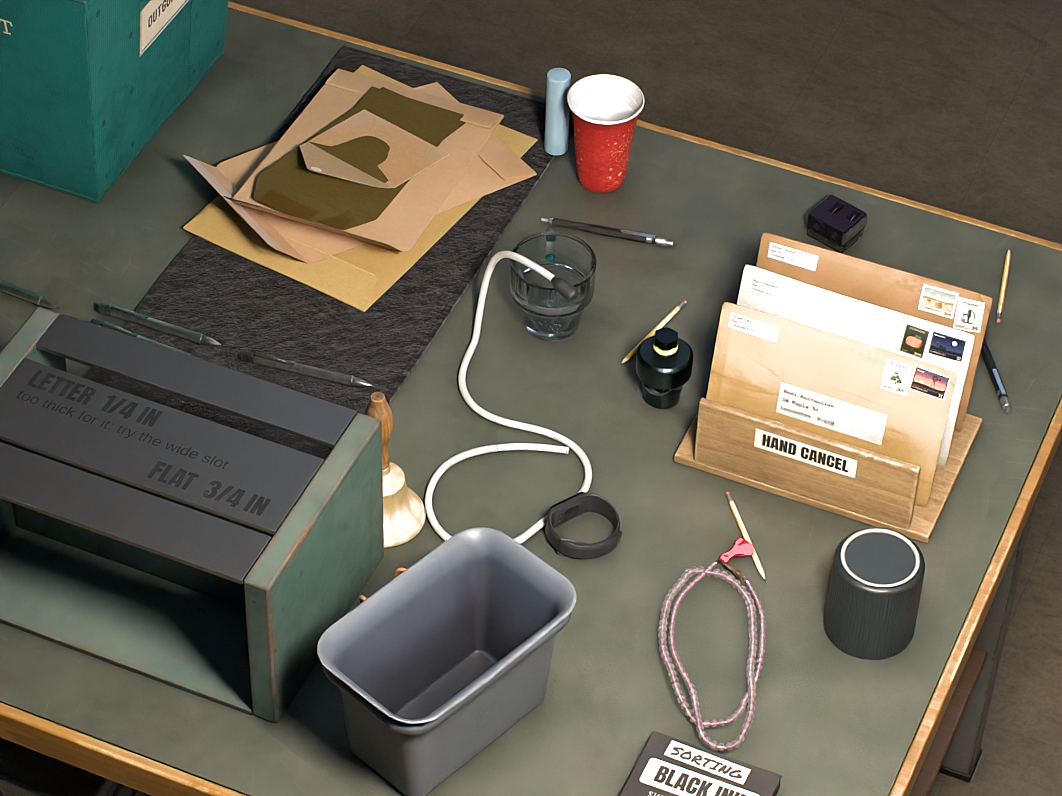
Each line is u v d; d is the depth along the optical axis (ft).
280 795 8.056
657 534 8.804
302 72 10.360
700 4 15.038
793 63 14.705
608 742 8.224
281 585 7.907
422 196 9.736
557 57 14.684
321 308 9.459
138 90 9.784
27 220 9.751
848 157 14.184
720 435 8.858
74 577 8.586
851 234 9.699
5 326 9.378
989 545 8.808
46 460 8.140
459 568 8.167
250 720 8.244
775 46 14.801
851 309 8.827
